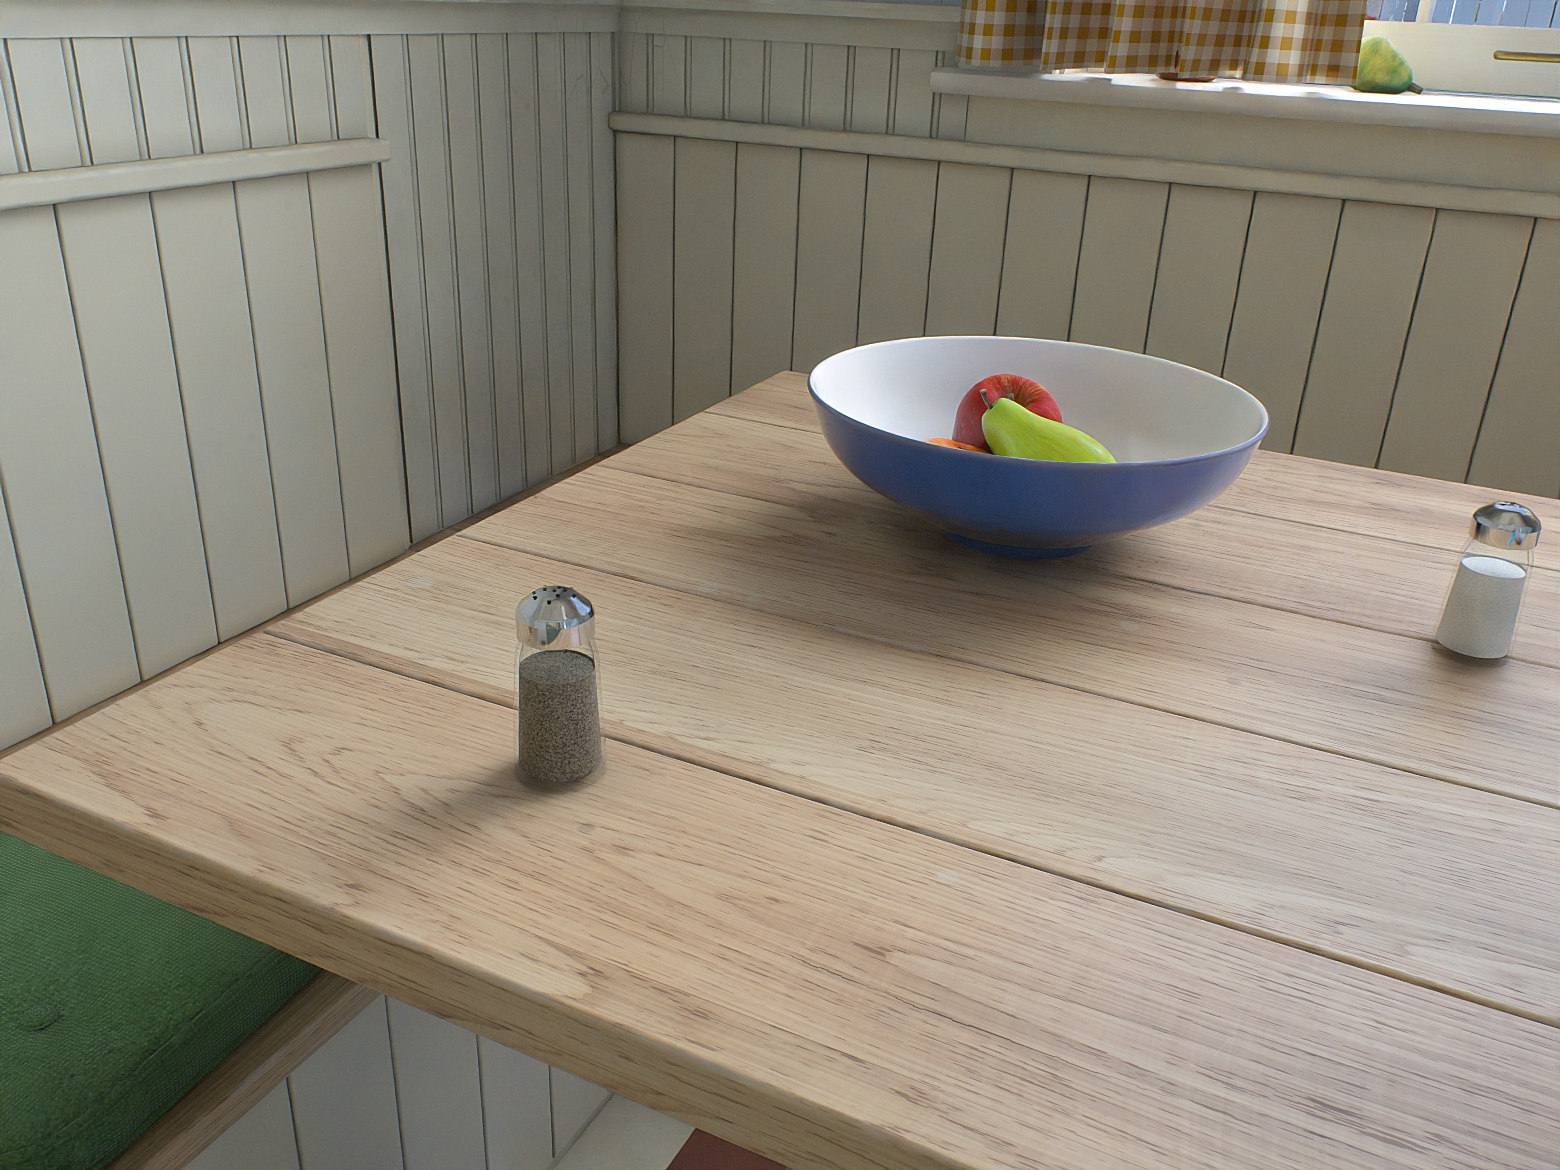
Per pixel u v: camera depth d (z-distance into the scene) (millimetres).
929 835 557
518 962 473
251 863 519
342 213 1337
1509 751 638
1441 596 806
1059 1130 412
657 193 1765
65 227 1070
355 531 1455
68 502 1126
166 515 1221
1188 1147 408
